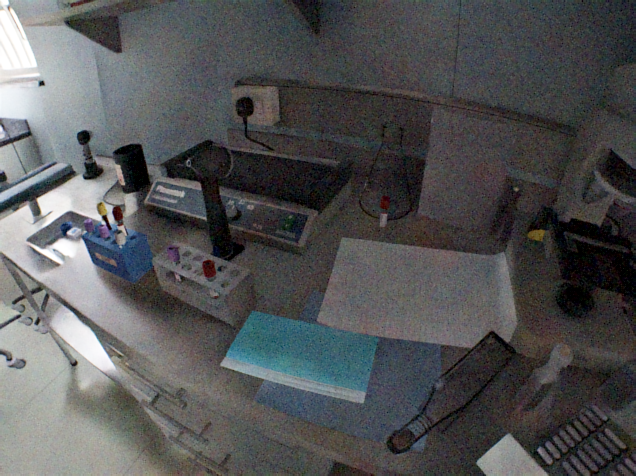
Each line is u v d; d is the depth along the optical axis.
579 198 0.404
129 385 0.733
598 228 0.397
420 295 0.495
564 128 0.543
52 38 1.060
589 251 0.350
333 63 0.729
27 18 0.752
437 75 0.650
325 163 0.712
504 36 0.544
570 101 0.546
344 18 0.661
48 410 1.086
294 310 0.475
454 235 0.622
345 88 0.700
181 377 0.380
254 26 0.750
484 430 0.314
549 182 0.652
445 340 0.423
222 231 0.531
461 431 0.317
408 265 0.551
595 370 0.346
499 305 0.467
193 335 0.434
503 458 0.250
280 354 0.405
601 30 0.462
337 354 0.406
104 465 0.944
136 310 0.467
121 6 0.675
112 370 0.986
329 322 0.450
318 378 0.381
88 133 1.093
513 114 0.584
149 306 0.475
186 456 1.015
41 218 0.916
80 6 0.652
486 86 0.616
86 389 1.191
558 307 0.398
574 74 0.517
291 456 0.491
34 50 1.146
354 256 0.573
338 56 0.716
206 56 0.847
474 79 0.620
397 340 0.428
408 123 0.684
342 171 0.654
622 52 0.465
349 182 0.708
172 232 0.634
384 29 0.642
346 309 0.473
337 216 0.677
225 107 0.913
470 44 0.584
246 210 0.608
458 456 0.294
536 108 0.589
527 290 0.430
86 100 1.158
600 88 0.506
